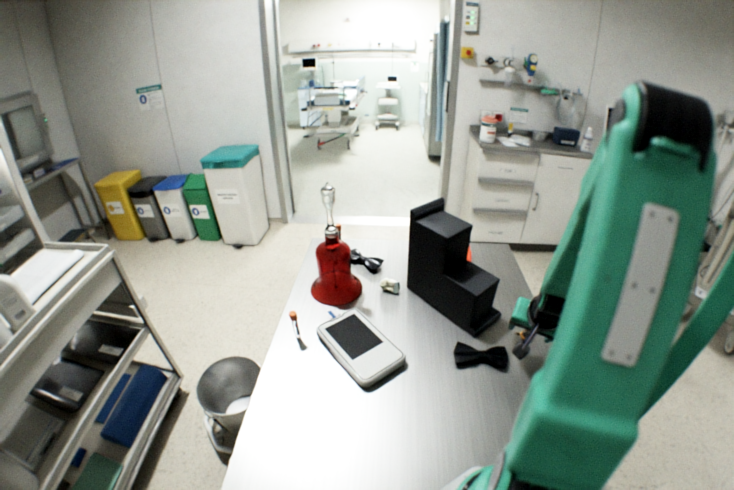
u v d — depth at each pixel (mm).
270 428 526
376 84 5804
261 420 538
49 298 720
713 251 1779
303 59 5600
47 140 2054
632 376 195
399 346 698
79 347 1070
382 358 639
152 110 2398
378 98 5863
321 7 5293
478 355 650
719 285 239
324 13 5360
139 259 2488
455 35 2044
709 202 167
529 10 1889
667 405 1336
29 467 615
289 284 2263
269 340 1829
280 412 556
